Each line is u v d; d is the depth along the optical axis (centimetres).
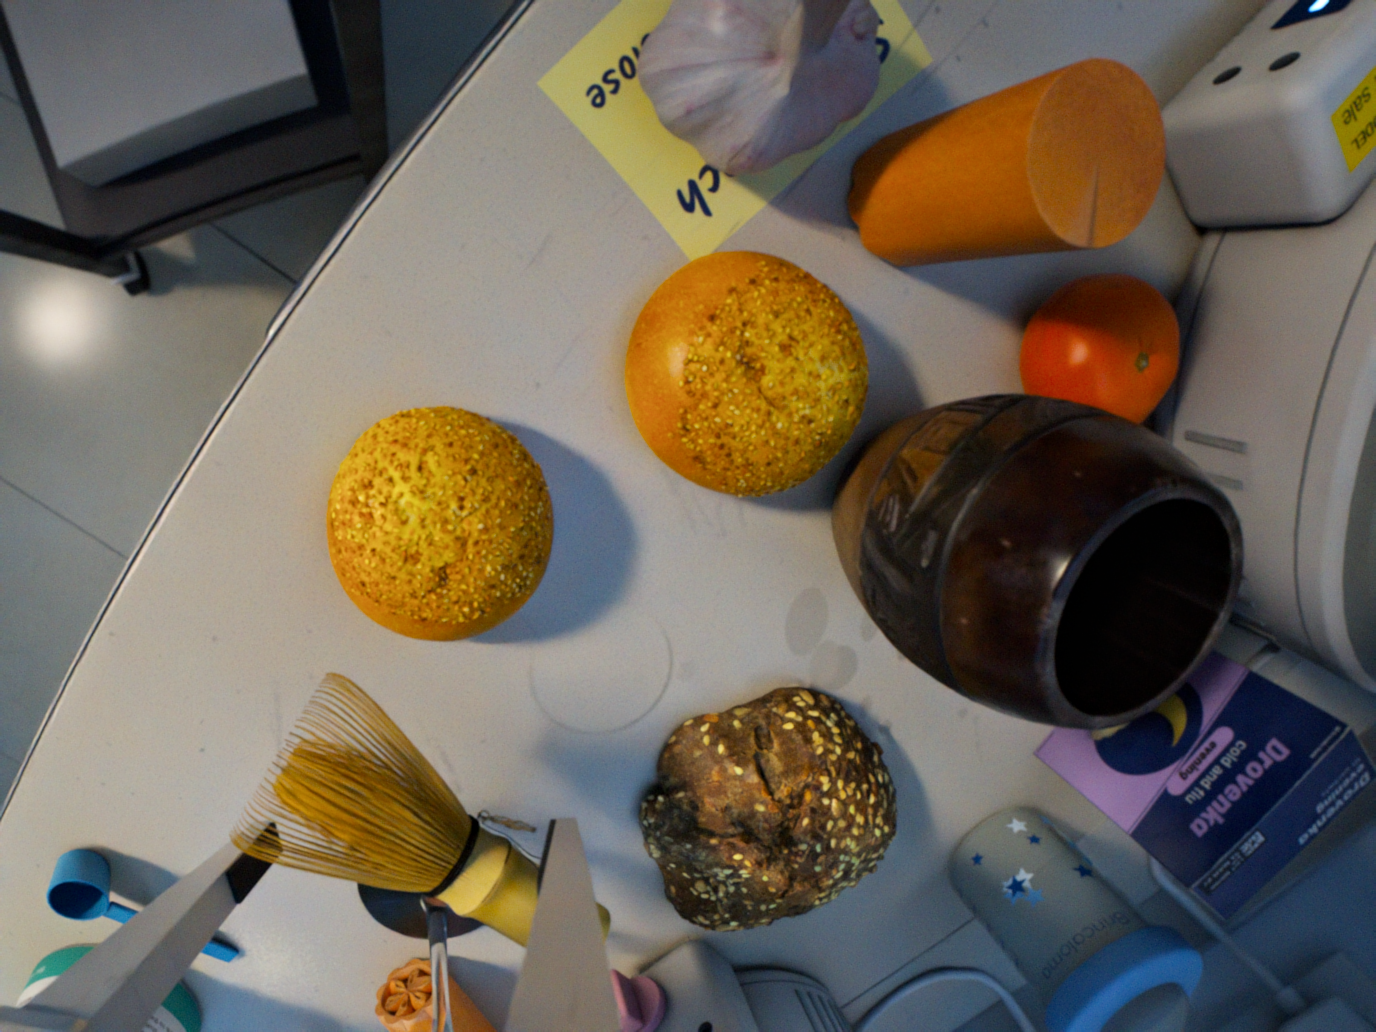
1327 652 14.1
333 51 50.8
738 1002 30.2
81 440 96.2
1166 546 12.3
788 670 24.6
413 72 64.3
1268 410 12.0
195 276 81.6
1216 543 10.7
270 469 21.4
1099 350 13.5
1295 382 10.9
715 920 29.5
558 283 17.3
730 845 25.9
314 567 23.5
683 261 16.5
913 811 28.2
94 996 16.5
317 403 20.0
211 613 24.6
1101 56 10.4
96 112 48.3
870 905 31.8
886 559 16.4
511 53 13.4
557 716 26.6
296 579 23.8
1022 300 15.4
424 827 20.1
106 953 18.2
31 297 82.5
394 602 21.1
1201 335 13.2
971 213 11.0
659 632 24.2
